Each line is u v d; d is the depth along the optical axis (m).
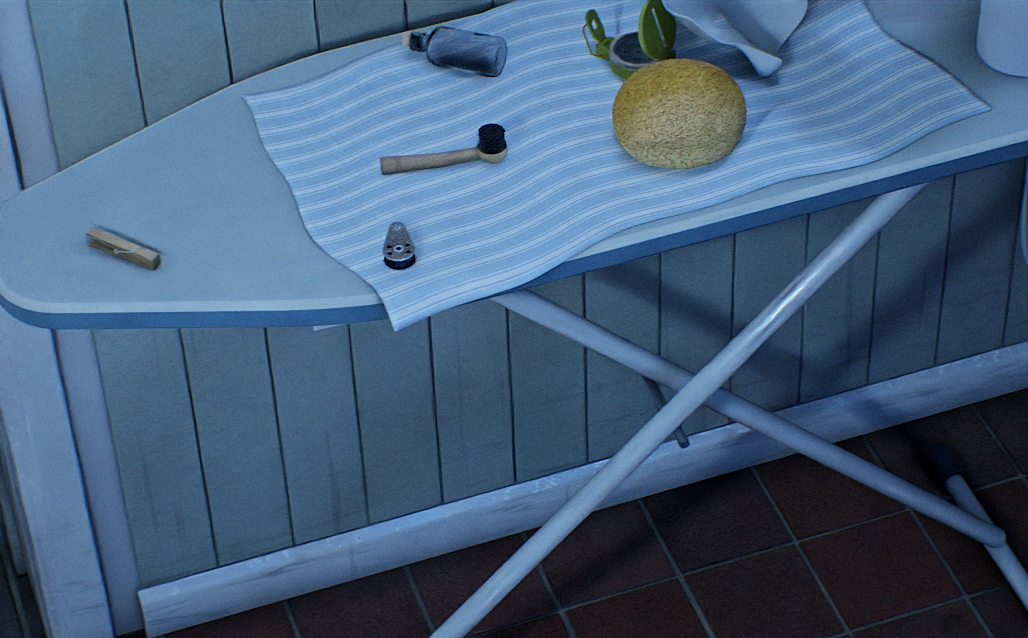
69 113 2.700
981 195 3.237
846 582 3.253
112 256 2.405
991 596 3.229
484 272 2.367
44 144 2.722
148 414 3.006
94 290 2.372
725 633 3.201
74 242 2.421
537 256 2.380
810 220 3.165
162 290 2.368
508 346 3.139
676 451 3.338
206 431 3.054
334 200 2.449
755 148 2.482
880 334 3.340
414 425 3.163
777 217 2.440
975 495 3.352
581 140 2.500
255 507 3.162
